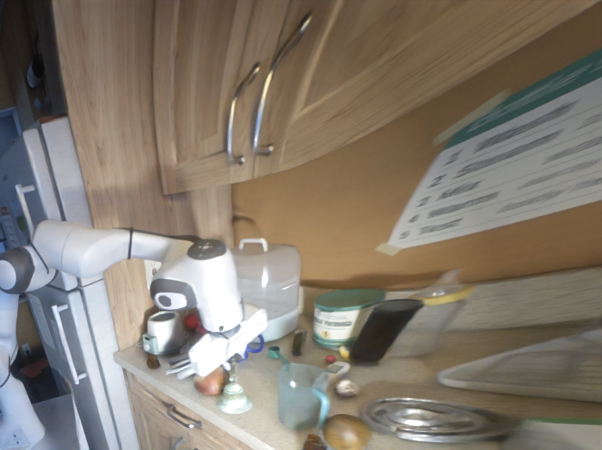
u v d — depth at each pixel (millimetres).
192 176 1001
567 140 795
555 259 829
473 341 852
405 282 934
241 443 896
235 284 646
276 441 743
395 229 914
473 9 602
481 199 840
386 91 643
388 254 935
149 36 976
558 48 799
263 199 1156
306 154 724
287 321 1055
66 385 1858
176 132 993
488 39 595
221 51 825
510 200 826
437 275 899
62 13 892
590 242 812
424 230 887
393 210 912
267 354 1038
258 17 764
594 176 793
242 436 811
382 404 722
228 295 654
